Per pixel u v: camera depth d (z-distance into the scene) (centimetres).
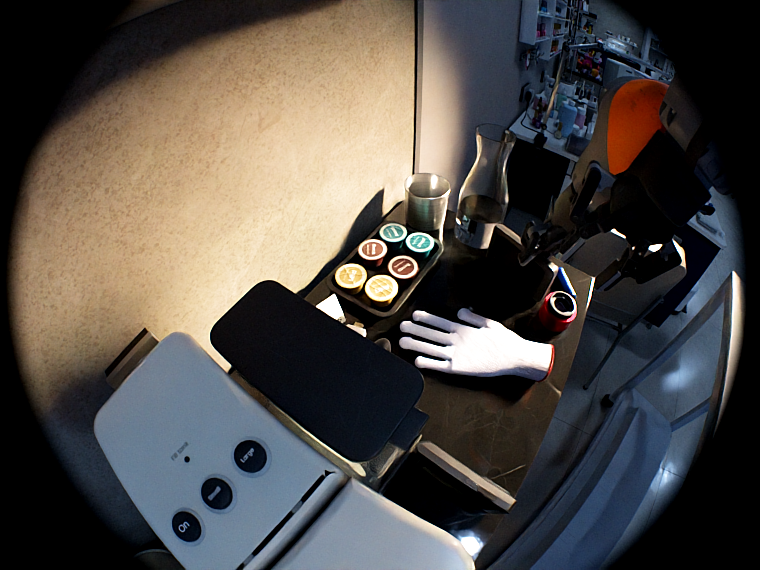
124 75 17.9
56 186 16.9
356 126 49.5
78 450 24.7
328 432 21.1
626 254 26.7
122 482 14.5
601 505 69.1
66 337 22.0
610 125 26.0
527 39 96.0
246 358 24.9
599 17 417.5
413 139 67.0
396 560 13.1
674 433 102.1
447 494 35.2
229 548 12.9
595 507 69.2
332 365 24.5
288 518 14.6
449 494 35.2
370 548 13.6
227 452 17.0
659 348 135.3
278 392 23.0
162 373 20.4
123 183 23.3
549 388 43.5
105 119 18.6
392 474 34.6
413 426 21.3
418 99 60.2
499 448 38.6
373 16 38.7
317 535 14.1
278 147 38.7
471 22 63.0
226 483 15.5
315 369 24.3
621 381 127.4
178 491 14.9
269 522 14.3
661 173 17.3
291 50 31.9
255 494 15.4
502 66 95.2
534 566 60.7
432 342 50.1
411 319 52.9
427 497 35.1
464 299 55.0
